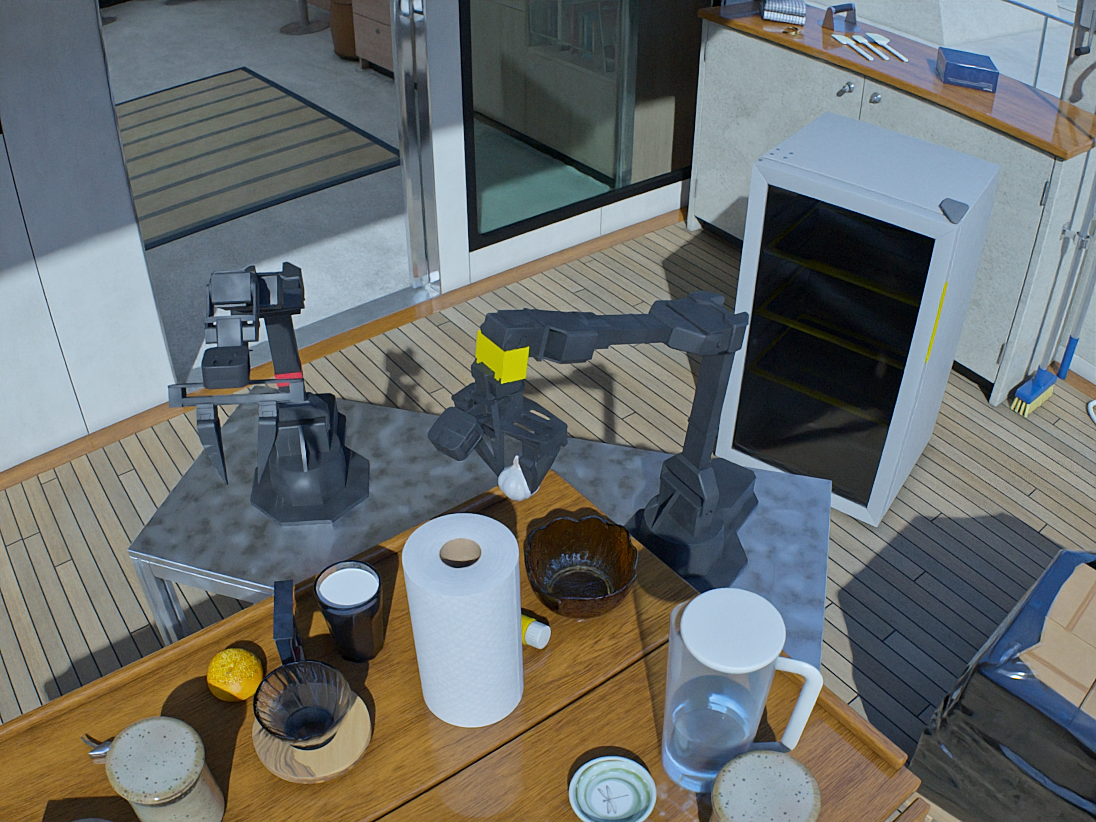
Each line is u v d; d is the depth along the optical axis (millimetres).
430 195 3073
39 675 1999
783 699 1139
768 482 1664
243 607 2190
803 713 955
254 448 1739
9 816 981
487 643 1031
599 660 1195
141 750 947
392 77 5095
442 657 1043
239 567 1506
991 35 5904
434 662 1057
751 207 2143
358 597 1148
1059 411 2767
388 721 1123
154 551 1529
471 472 1689
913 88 2580
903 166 2093
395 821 1013
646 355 2995
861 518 2385
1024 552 2299
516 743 1097
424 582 993
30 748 1064
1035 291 2552
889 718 1928
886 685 1998
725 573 1485
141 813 935
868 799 1019
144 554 1523
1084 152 2347
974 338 2760
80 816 993
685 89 3800
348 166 4150
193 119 4719
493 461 1203
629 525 1571
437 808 1027
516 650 1084
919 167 2094
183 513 1602
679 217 3747
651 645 1213
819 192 2015
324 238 3622
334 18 5269
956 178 2055
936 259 1917
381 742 1098
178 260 3515
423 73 2822
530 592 1290
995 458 2595
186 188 4025
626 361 2969
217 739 1095
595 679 1171
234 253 3545
